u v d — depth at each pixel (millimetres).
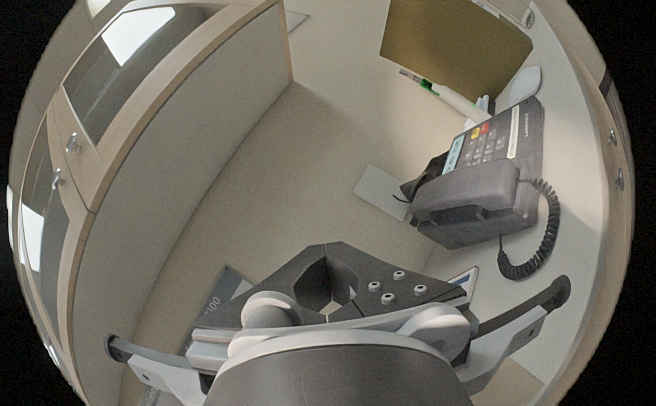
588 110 102
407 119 545
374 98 560
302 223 480
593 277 64
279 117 545
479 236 260
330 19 655
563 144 157
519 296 153
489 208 219
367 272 95
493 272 219
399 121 543
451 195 253
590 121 99
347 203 490
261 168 511
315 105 554
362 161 515
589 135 103
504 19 273
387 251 464
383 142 527
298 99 559
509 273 174
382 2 700
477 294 227
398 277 83
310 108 551
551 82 193
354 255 116
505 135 258
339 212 486
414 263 457
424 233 357
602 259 65
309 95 562
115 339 58
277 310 58
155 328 410
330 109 550
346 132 533
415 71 539
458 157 355
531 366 82
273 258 461
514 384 85
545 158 194
